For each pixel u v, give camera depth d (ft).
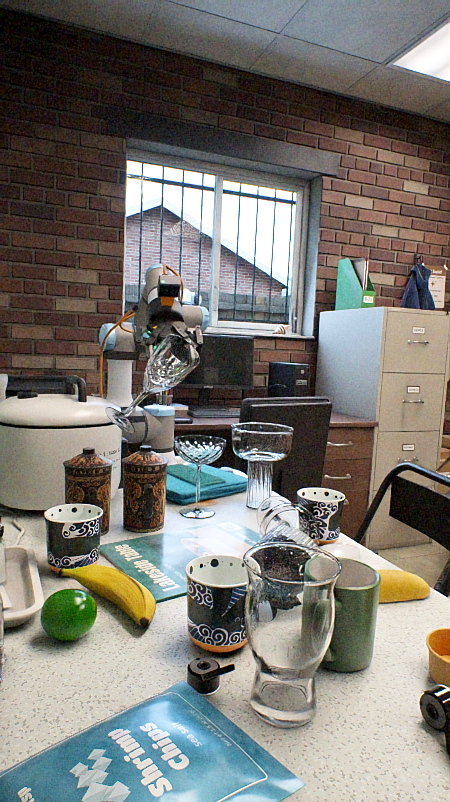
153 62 8.891
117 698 1.614
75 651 1.848
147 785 1.128
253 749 1.324
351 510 8.772
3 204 8.324
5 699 1.587
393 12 7.691
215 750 1.254
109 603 2.197
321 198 10.385
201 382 9.130
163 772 1.164
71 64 8.456
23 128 8.296
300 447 6.550
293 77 9.653
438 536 4.171
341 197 10.529
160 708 1.396
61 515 2.568
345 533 8.786
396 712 1.606
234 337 9.297
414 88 9.857
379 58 8.906
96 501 2.771
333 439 8.462
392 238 11.130
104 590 2.187
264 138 9.808
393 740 1.489
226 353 9.258
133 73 8.795
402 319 8.907
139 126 8.913
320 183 10.411
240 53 8.941
